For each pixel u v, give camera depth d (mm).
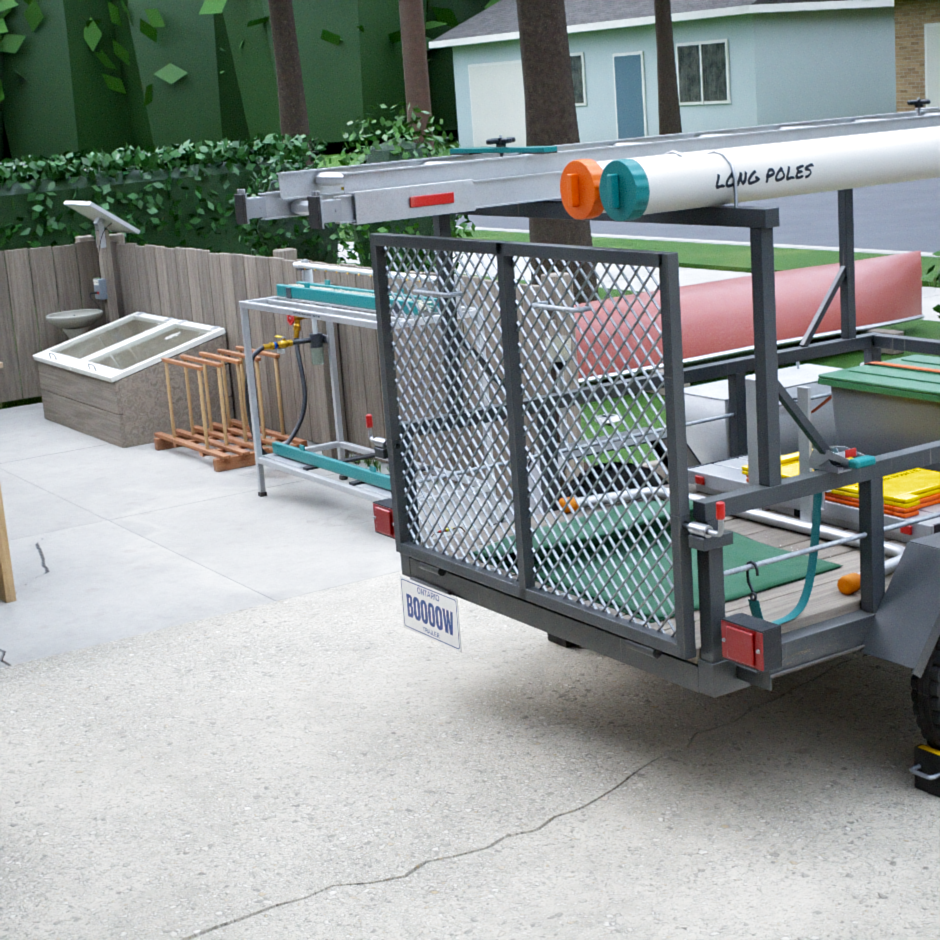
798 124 5006
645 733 4397
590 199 3549
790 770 4099
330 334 7400
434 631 4574
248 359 7206
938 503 4401
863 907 3408
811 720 4400
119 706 4882
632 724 4465
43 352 9528
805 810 3873
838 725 4353
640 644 3748
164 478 7847
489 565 4375
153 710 4830
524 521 4066
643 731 4412
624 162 3438
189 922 3555
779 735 4318
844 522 4474
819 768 4097
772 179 3616
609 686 4755
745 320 9013
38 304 10082
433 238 4166
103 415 8779
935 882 3488
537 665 4970
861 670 4732
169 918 3579
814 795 3948
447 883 3648
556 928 3419
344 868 3754
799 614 3805
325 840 3903
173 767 4401
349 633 5393
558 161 4164
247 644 5357
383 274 4442
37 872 3842
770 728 4368
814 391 5452
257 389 8657
